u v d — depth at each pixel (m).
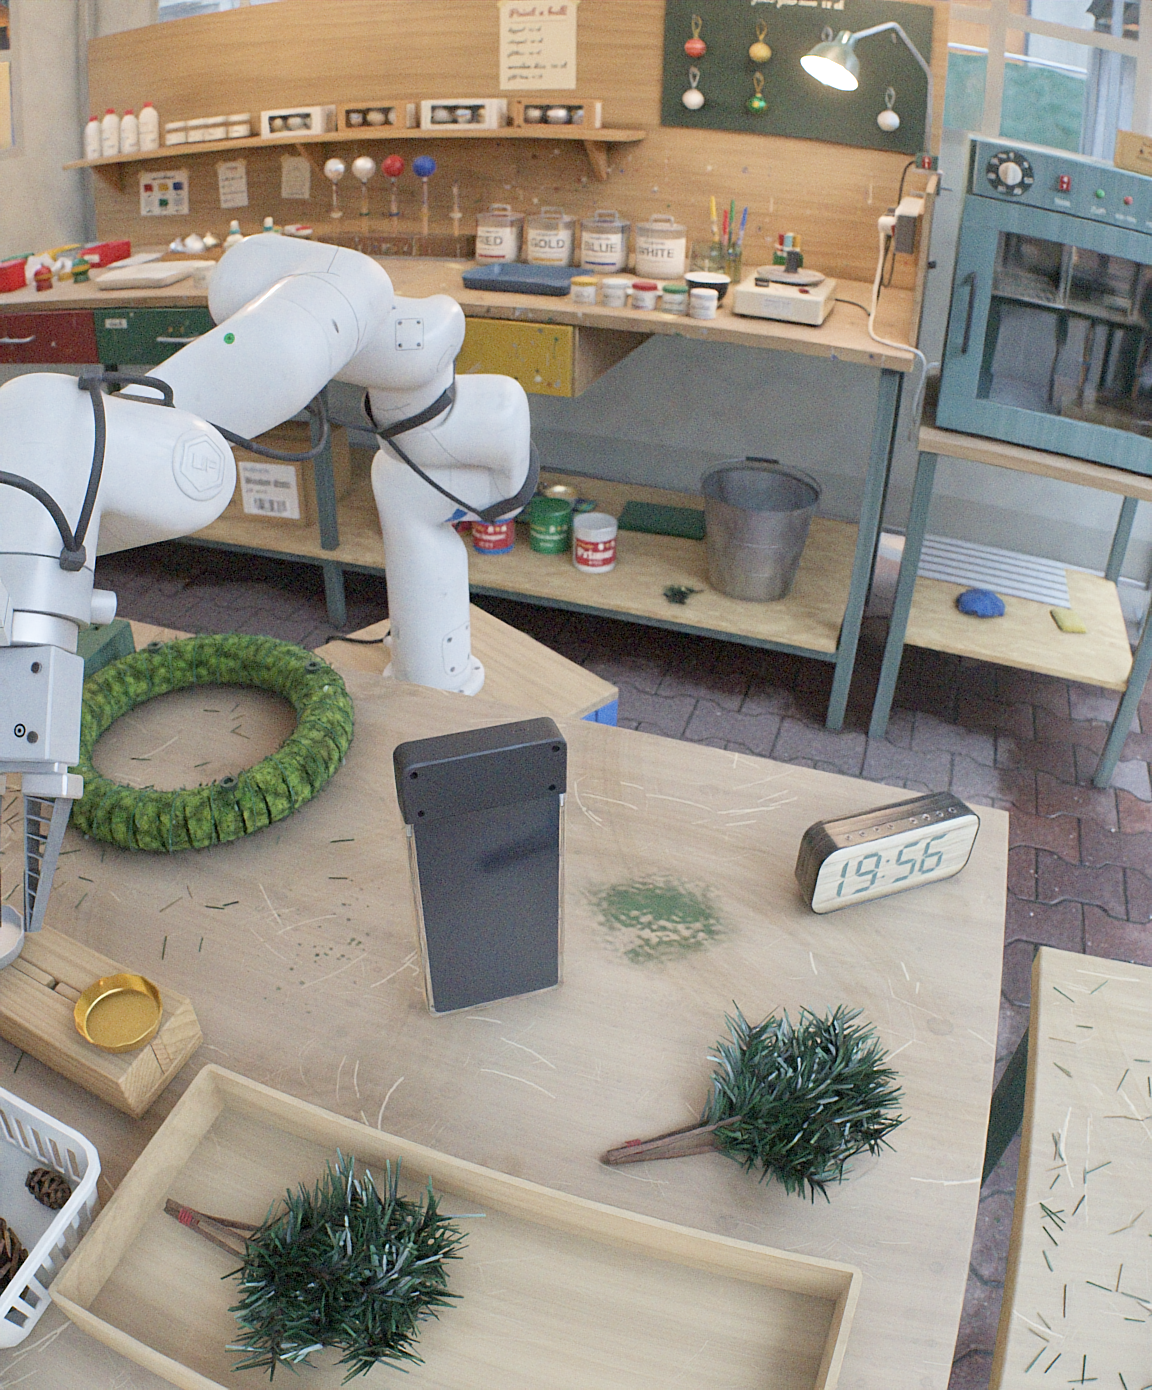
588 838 0.838
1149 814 2.117
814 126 2.227
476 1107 0.624
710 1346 0.485
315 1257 0.501
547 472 2.984
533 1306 0.505
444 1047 0.662
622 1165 0.592
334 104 2.555
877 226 2.331
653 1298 0.511
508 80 2.391
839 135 2.220
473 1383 0.463
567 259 2.342
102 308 2.339
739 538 2.279
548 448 3.146
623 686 2.475
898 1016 0.689
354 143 2.610
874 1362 0.477
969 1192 0.568
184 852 0.803
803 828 0.854
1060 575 2.462
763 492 2.452
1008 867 1.980
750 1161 0.574
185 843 0.781
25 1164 0.545
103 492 0.506
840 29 2.062
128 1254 0.505
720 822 0.858
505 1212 0.555
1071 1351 0.468
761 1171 0.588
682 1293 0.514
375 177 2.654
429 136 2.385
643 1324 0.497
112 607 0.525
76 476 0.484
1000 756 2.286
